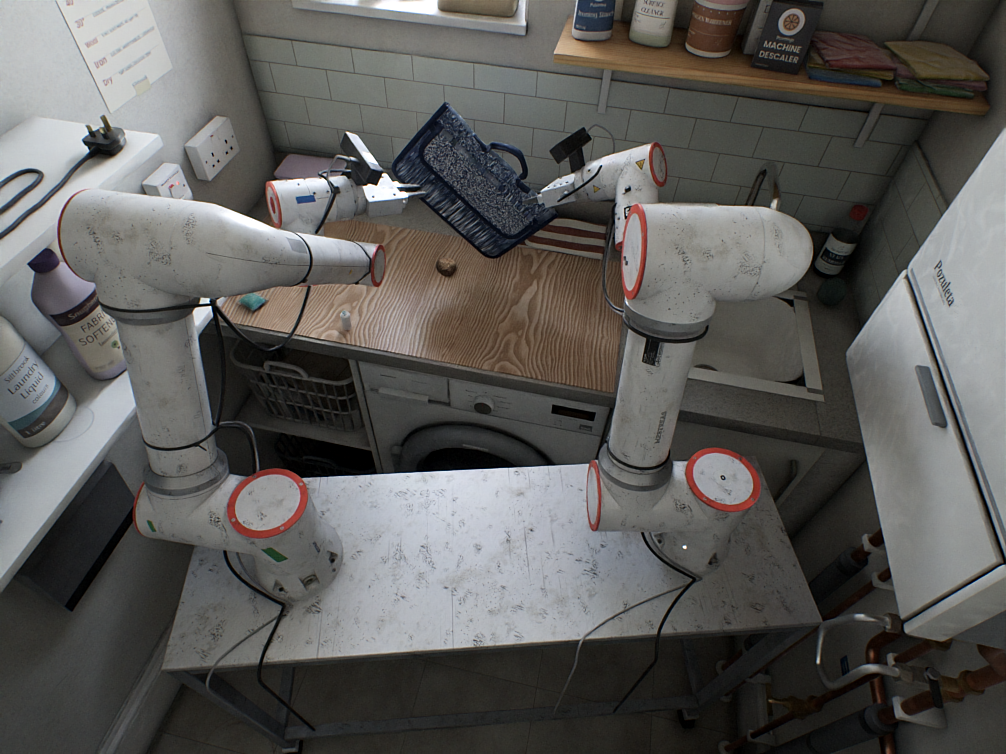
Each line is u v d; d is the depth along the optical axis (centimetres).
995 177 58.6
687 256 68.3
